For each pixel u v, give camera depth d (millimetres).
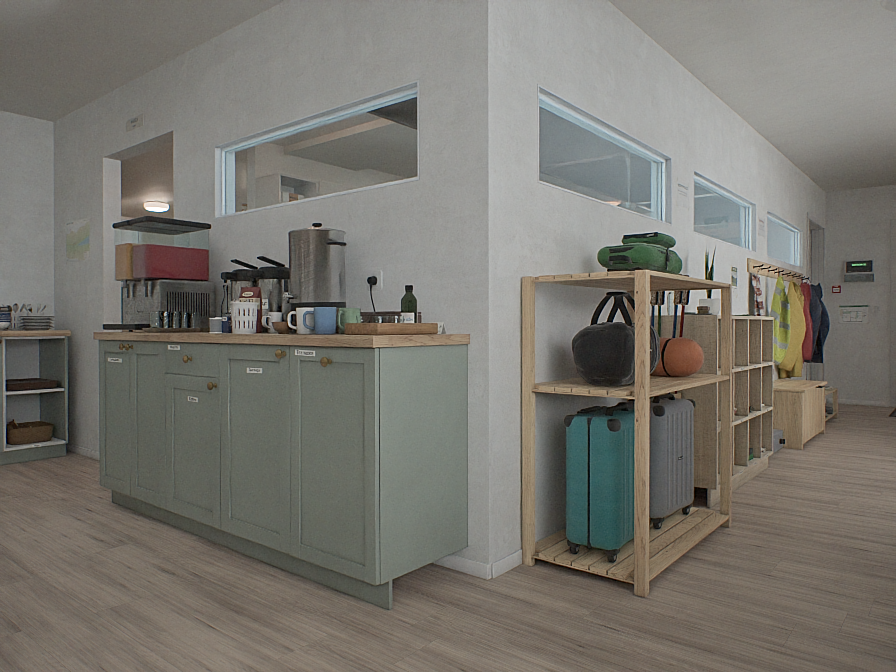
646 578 2208
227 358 2580
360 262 2789
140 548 2695
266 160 5527
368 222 2755
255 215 3274
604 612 2091
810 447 4884
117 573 2422
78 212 4657
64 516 3145
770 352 4148
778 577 2374
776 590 2257
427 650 1849
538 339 2629
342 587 2247
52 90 4282
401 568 2146
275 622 2024
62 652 1833
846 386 7522
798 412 4792
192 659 1797
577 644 1882
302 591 2261
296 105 3059
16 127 4752
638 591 2218
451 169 2466
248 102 3306
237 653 1831
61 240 4859
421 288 2568
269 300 2914
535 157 2605
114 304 4459
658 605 2142
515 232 2495
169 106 3817
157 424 2965
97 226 4456
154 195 7771
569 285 2826
